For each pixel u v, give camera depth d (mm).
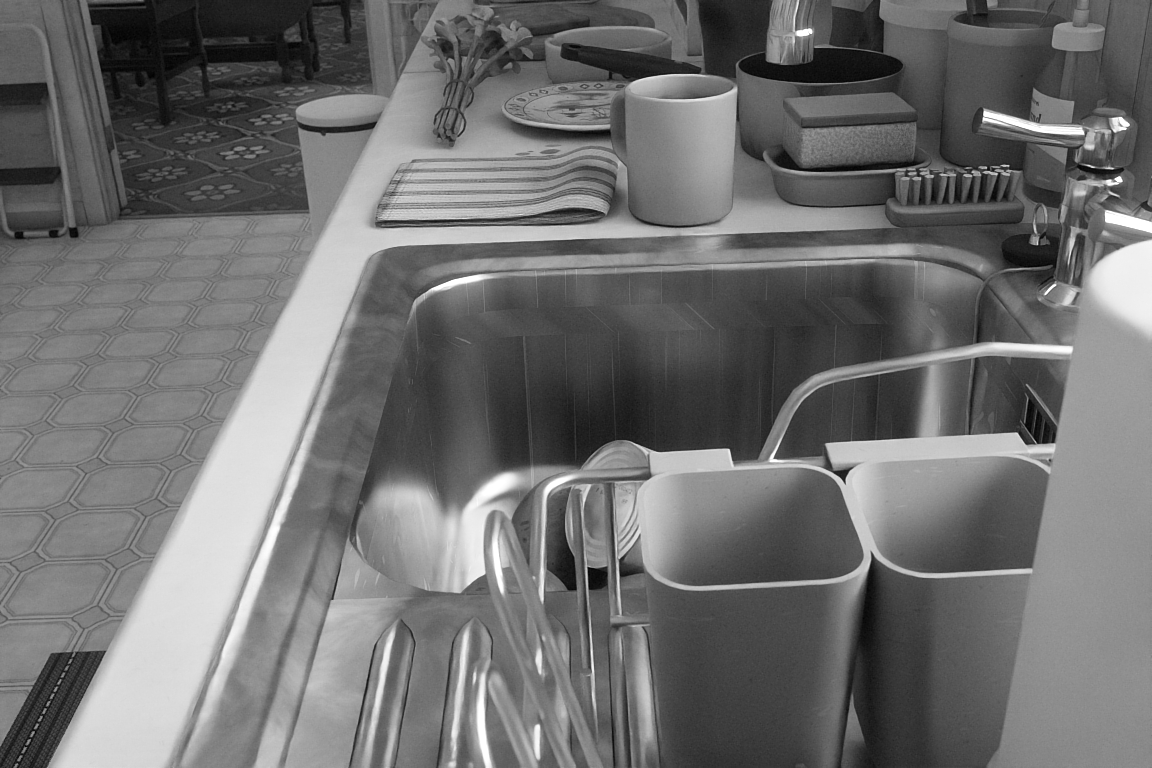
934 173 904
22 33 3572
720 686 376
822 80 1126
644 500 406
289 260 3488
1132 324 244
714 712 382
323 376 709
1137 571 255
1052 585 281
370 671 487
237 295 3269
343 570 550
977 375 822
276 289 3297
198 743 443
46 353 2982
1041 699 290
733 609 362
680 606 363
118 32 5271
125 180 4232
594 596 526
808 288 867
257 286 3321
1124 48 945
